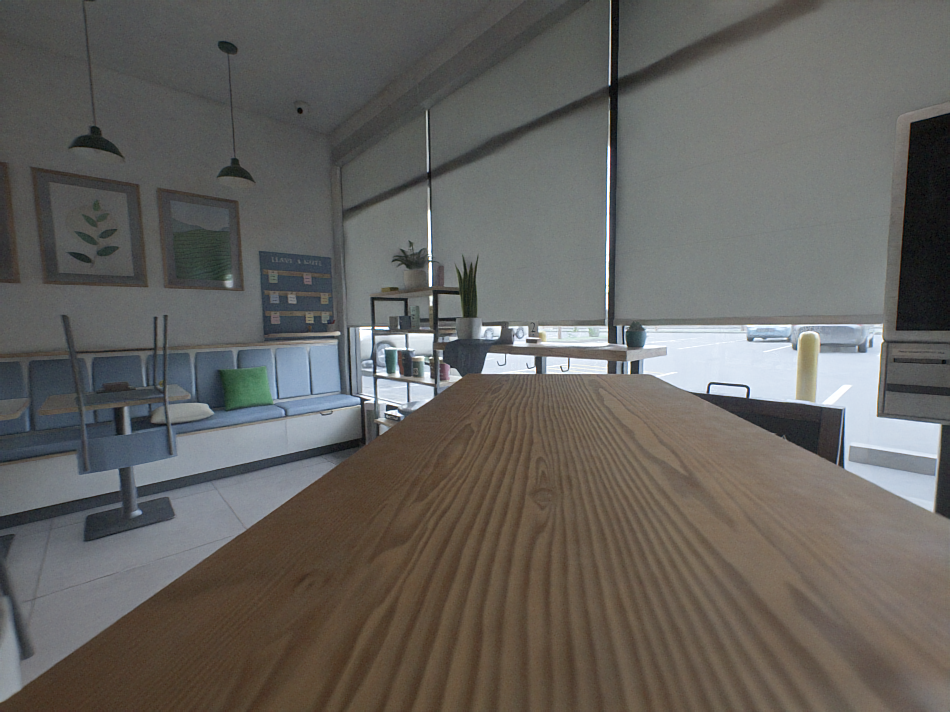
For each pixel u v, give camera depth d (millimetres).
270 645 188
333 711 155
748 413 1213
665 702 156
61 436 2562
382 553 261
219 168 3334
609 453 449
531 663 175
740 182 1498
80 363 2795
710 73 1548
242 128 3430
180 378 3166
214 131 3298
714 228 1571
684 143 1630
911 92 1178
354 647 186
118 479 2641
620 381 969
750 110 1463
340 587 228
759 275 1474
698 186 1602
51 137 2694
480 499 338
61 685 168
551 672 171
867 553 252
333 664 176
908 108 1185
